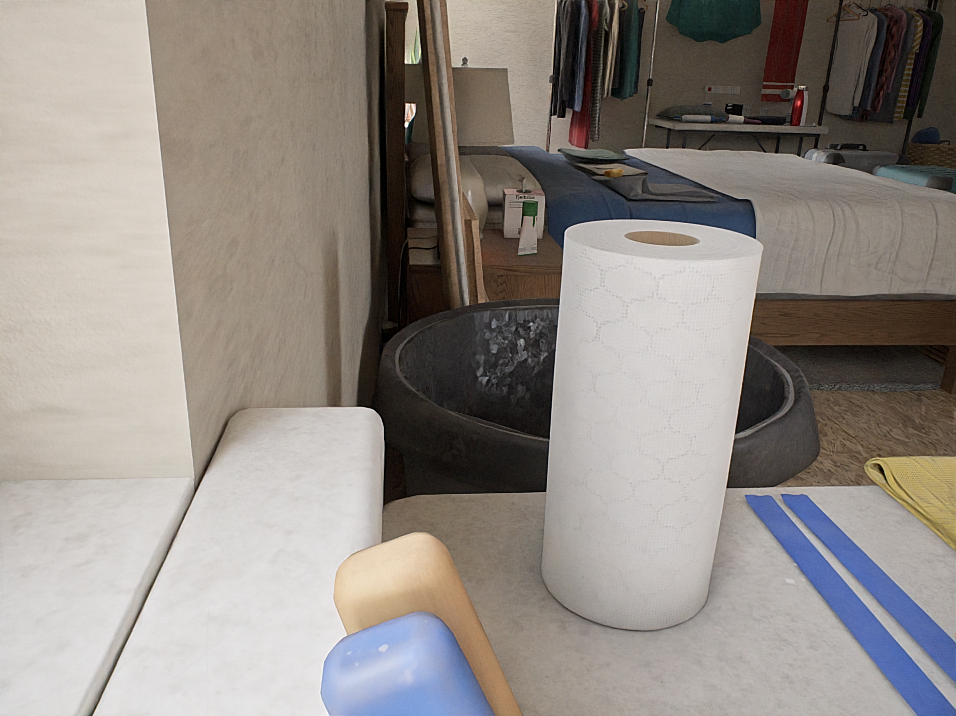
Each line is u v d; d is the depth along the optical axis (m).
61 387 0.181
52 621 0.141
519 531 0.581
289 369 0.363
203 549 0.163
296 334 0.389
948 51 5.926
